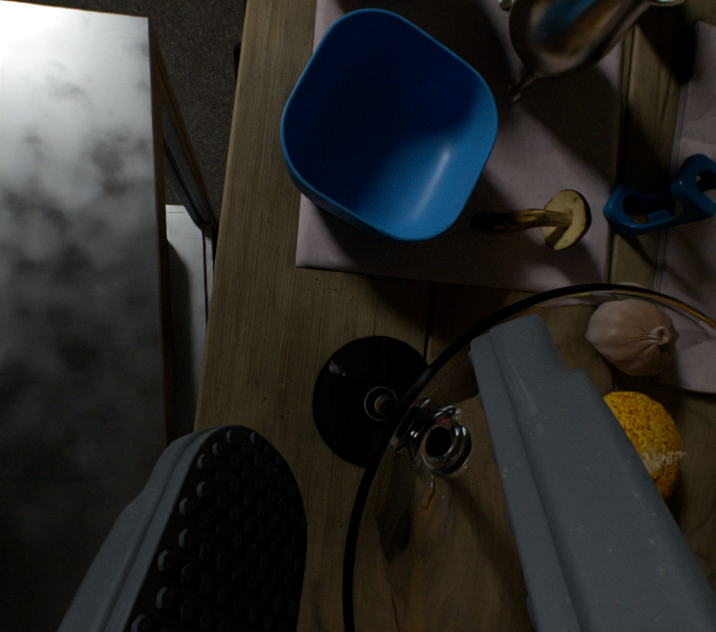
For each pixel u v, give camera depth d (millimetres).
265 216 244
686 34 315
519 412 50
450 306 271
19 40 335
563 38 232
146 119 356
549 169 287
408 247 263
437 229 225
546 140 286
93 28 347
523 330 60
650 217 277
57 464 340
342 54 233
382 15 214
